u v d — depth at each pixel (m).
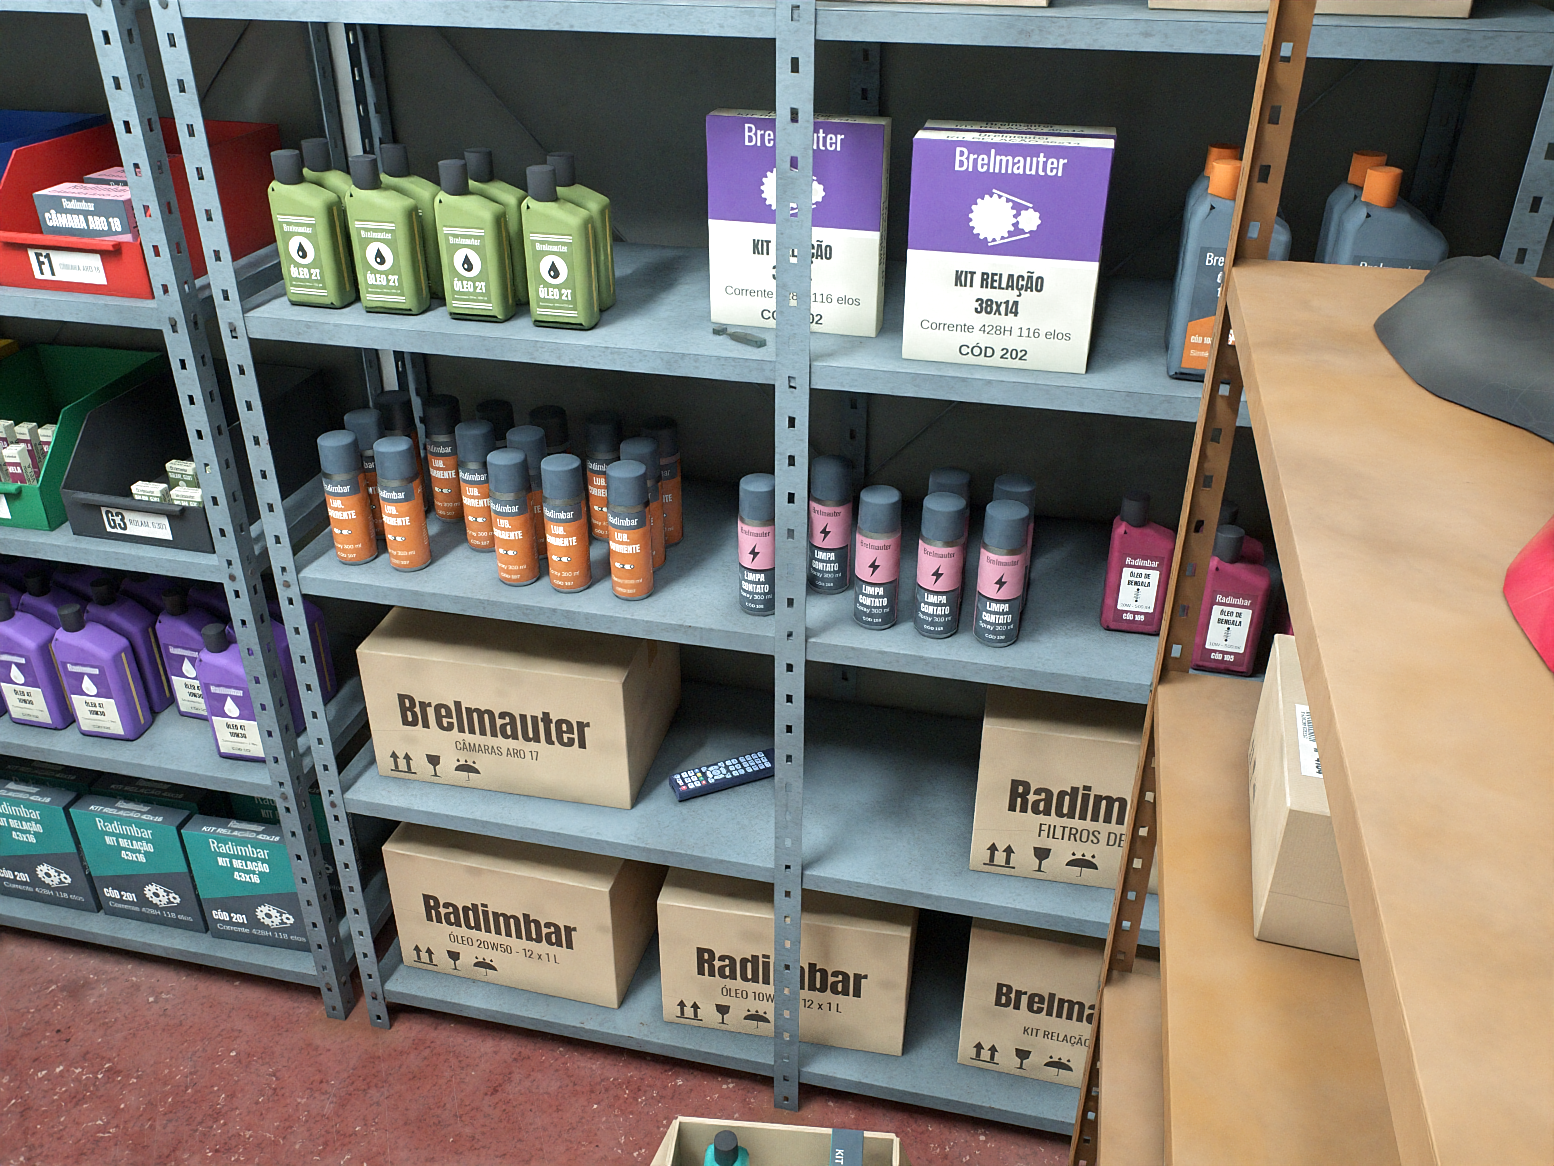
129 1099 2.171
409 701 2.000
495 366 2.123
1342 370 0.941
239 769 2.103
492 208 1.572
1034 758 1.785
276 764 2.039
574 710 1.943
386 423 1.922
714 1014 2.159
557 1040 2.279
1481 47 1.209
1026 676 1.650
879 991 2.064
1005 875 1.895
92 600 2.243
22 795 2.309
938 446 2.012
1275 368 0.944
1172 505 1.970
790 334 1.498
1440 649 0.621
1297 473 0.790
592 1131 2.121
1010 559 1.620
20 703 2.173
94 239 1.686
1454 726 0.567
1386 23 1.230
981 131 1.444
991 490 2.027
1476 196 1.673
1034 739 1.770
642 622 1.748
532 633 2.012
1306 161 1.699
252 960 2.306
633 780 2.013
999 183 1.404
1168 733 1.311
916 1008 2.216
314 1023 2.310
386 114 1.944
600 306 1.662
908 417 2.000
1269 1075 0.952
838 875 1.894
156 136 1.590
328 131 1.945
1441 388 0.894
